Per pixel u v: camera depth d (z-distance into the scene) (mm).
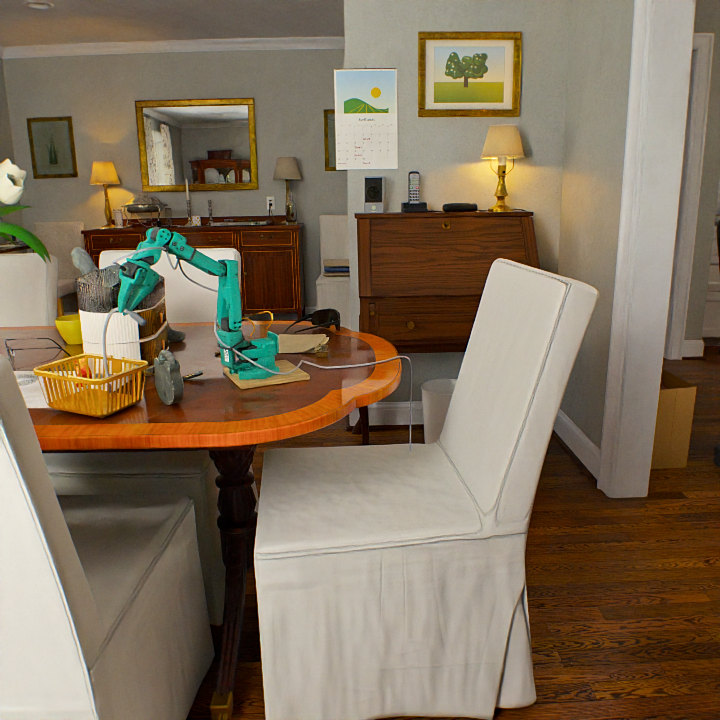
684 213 4115
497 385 1379
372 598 1275
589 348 2617
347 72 2742
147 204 5190
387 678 1332
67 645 893
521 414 1241
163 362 1199
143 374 1414
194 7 4311
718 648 1582
